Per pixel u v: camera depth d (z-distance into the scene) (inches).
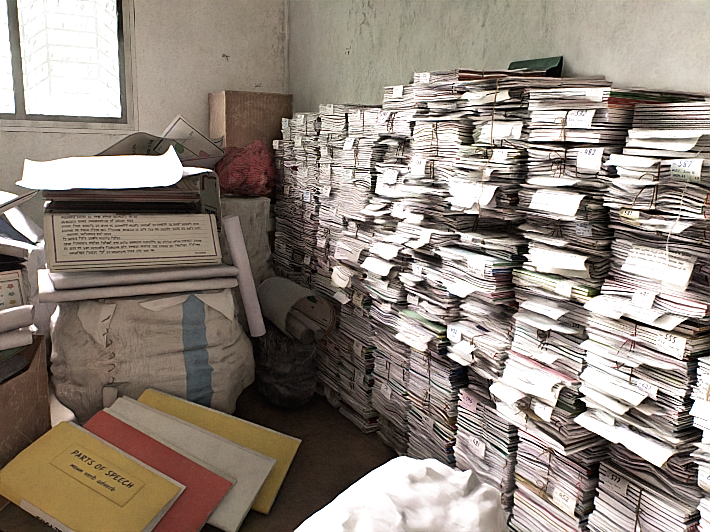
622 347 47.58
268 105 121.08
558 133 52.40
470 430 69.90
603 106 47.94
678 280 43.48
